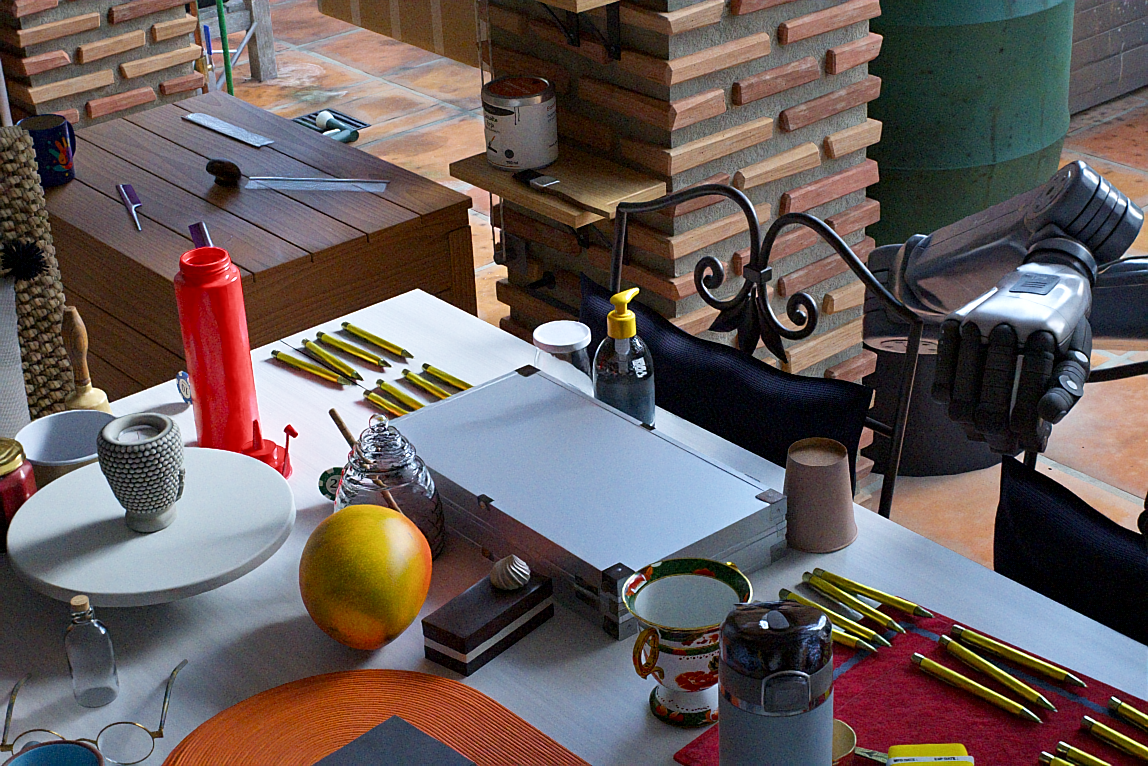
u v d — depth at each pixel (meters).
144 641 1.859
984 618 1.827
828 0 2.990
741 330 2.279
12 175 2.602
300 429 2.211
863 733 1.681
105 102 4.648
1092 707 1.697
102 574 1.848
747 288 2.260
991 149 3.315
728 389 2.194
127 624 1.886
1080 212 1.812
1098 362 3.941
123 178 3.395
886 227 3.395
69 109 4.607
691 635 1.648
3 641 1.870
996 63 3.249
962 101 3.266
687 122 2.859
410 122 5.349
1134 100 5.233
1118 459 3.605
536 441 2.026
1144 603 1.818
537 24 2.994
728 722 1.407
